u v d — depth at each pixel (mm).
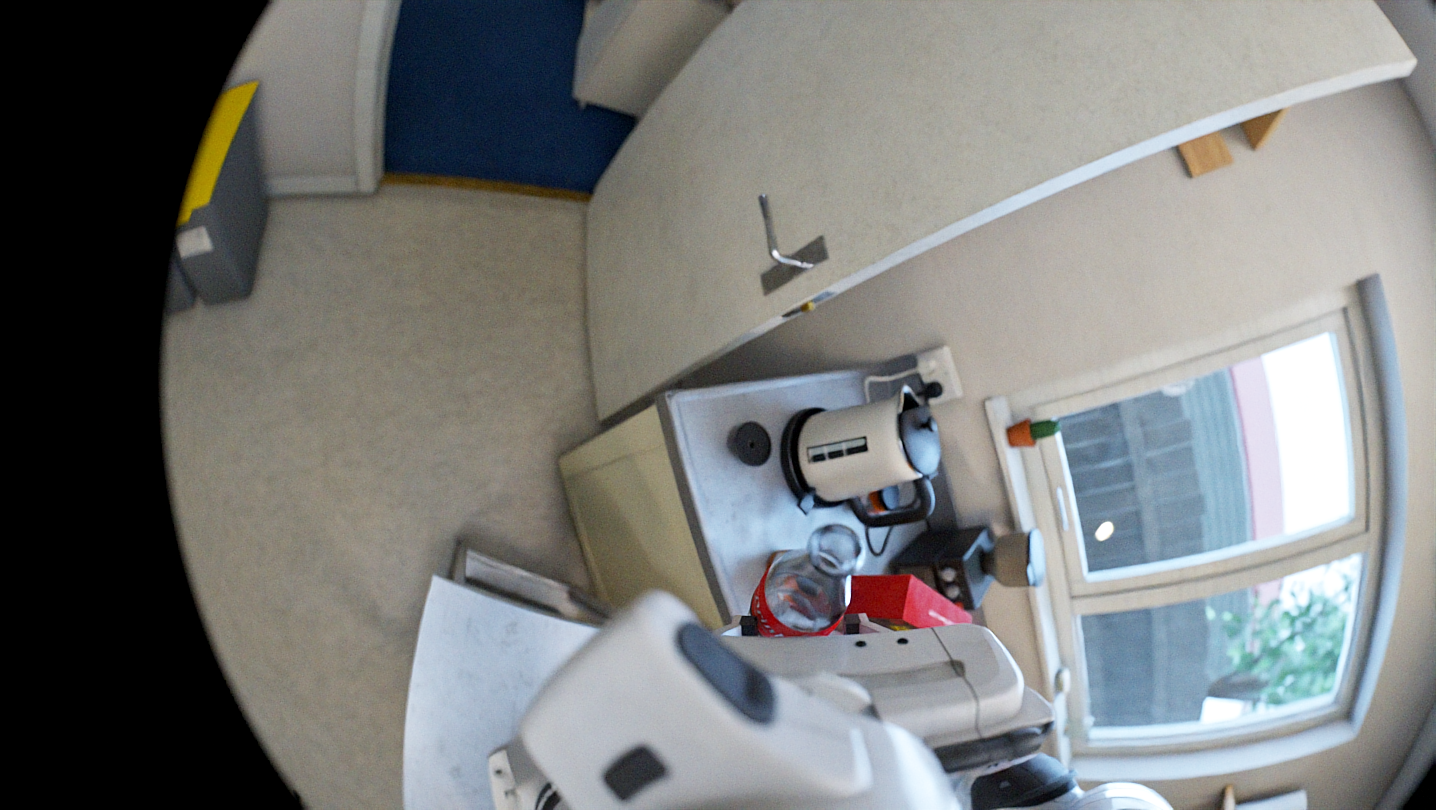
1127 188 653
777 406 686
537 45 1172
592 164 1378
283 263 393
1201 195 567
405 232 753
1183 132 321
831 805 57
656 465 620
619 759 60
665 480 608
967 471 918
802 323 1159
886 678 149
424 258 807
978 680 138
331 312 544
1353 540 445
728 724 65
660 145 948
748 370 1310
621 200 1093
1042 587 856
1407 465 321
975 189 467
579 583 1004
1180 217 600
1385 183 301
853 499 680
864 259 568
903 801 61
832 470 617
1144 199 637
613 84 1302
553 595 828
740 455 563
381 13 258
